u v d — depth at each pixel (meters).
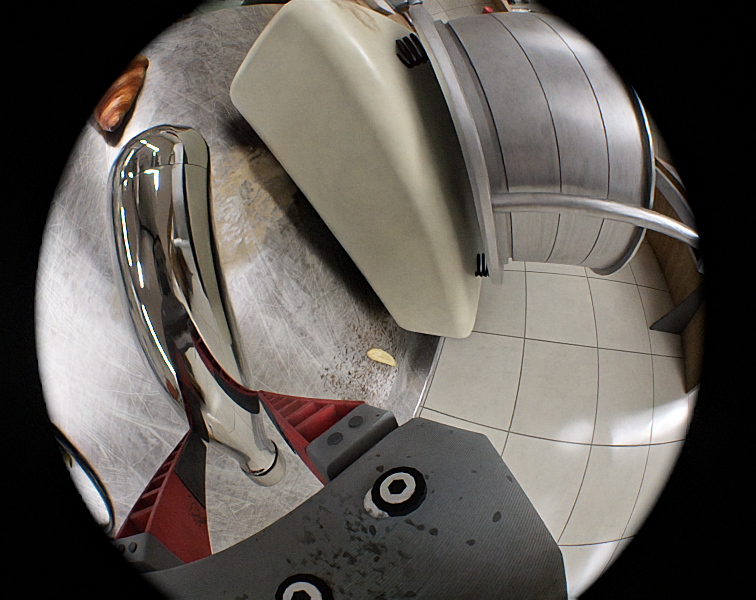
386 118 0.079
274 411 0.078
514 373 0.262
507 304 0.328
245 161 0.124
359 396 0.278
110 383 0.050
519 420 0.220
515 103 0.056
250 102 0.078
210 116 0.083
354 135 0.092
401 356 0.363
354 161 0.108
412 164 0.099
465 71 0.058
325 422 0.064
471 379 0.298
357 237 0.171
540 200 0.076
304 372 0.203
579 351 0.205
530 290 0.312
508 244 0.150
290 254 0.178
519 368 0.260
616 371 0.141
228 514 0.116
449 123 0.142
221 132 0.098
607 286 0.202
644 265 0.131
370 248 0.176
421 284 0.186
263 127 0.098
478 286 0.240
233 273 0.138
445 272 0.161
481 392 0.277
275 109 0.084
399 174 0.105
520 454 0.192
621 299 0.170
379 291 0.232
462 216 0.161
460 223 0.155
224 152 0.107
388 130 0.084
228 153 0.111
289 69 0.057
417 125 0.087
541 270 0.315
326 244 0.211
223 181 0.115
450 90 0.059
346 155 0.106
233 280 0.138
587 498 0.081
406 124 0.083
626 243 0.057
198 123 0.078
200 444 0.084
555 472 0.143
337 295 0.231
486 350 0.309
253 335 0.157
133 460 0.052
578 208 0.062
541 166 0.073
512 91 0.052
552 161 0.066
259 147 0.131
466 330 0.225
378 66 0.058
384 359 0.307
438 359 0.350
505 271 0.365
